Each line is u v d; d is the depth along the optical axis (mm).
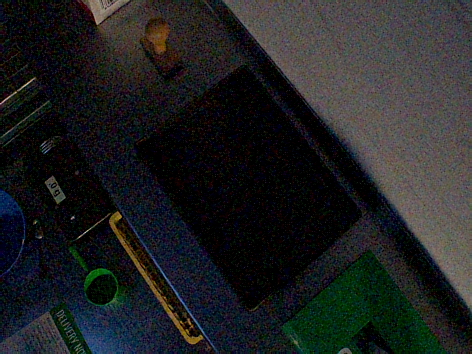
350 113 585
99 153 681
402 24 417
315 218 661
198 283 634
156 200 664
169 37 736
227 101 705
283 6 575
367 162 617
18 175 1208
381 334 561
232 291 617
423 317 628
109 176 671
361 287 569
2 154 1654
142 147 668
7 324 1101
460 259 545
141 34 737
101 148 683
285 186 672
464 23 353
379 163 592
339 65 546
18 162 1218
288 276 637
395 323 557
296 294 634
